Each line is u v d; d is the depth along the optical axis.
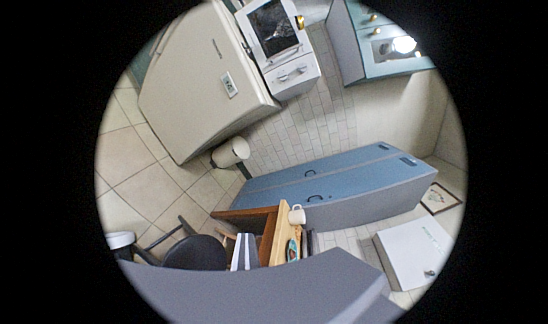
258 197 0.898
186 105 0.325
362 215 0.598
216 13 0.129
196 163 0.740
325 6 0.283
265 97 0.350
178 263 0.204
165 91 0.282
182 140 0.437
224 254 0.374
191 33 0.158
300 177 0.893
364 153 0.769
